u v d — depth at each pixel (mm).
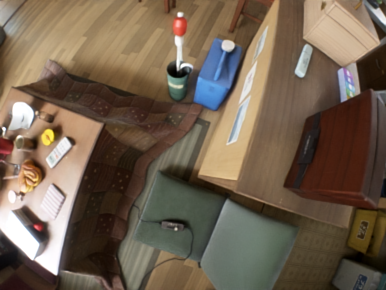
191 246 797
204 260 737
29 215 531
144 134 847
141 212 929
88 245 751
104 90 1016
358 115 158
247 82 520
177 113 1017
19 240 452
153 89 1058
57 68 1026
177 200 837
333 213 277
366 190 117
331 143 197
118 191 905
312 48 346
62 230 537
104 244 859
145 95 1048
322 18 261
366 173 121
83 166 587
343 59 322
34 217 532
